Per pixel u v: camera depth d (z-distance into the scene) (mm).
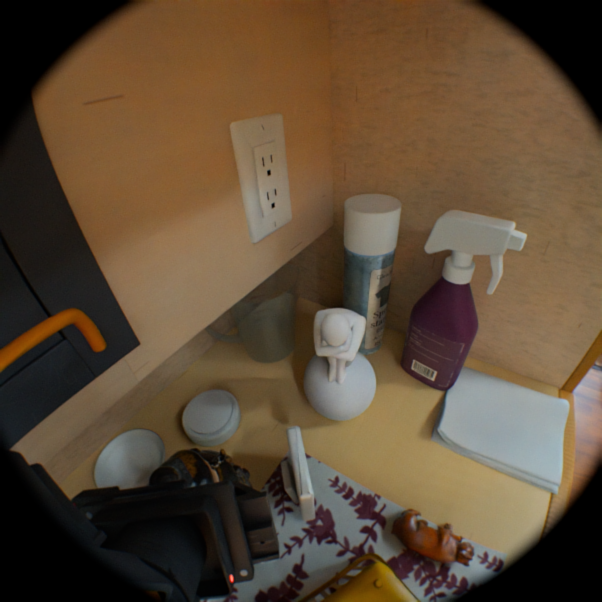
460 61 260
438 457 331
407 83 298
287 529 282
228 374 450
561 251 300
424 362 391
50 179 143
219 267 279
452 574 233
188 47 186
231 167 255
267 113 271
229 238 279
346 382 333
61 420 186
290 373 445
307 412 392
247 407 403
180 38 178
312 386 347
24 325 151
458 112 288
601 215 258
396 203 340
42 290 155
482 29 232
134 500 172
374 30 284
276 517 292
